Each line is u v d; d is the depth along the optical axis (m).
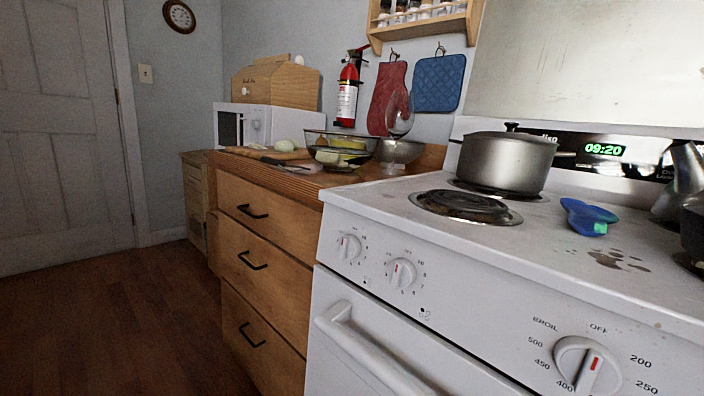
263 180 0.640
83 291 1.392
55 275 1.491
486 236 0.321
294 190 0.560
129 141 1.669
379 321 0.394
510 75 0.793
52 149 1.440
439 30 0.879
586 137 0.643
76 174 1.536
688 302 0.219
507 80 0.799
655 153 0.571
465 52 0.868
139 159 1.731
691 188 0.418
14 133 1.333
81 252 1.640
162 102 1.760
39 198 1.448
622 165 0.604
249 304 0.827
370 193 0.470
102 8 1.447
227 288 0.922
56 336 1.117
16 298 1.296
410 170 0.841
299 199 0.603
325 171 0.660
